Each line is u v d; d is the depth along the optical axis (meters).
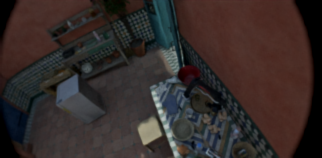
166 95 1.801
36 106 3.627
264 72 0.776
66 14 2.690
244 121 1.255
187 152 1.304
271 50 0.660
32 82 3.484
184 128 1.472
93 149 2.398
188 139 1.403
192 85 1.337
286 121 0.717
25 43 2.756
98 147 2.398
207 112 1.499
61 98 2.194
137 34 3.532
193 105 1.612
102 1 2.613
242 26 0.800
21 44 2.732
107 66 3.439
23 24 2.480
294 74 0.568
